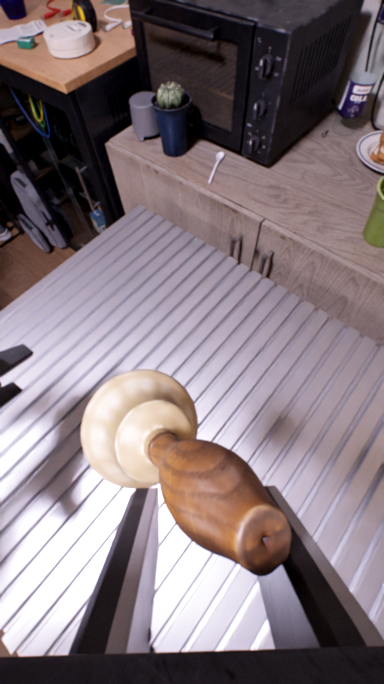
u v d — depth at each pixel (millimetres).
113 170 912
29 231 1591
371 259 607
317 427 514
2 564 455
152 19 621
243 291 652
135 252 720
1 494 489
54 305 659
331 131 817
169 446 112
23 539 468
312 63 624
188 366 577
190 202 782
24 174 1475
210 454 77
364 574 420
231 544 56
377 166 715
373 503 458
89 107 780
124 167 863
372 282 592
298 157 771
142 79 796
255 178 741
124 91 829
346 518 451
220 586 421
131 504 82
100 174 923
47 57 771
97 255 721
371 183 712
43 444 522
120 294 664
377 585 413
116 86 804
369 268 597
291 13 554
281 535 57
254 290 652
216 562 434
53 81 718
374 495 463
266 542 57
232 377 563
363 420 515
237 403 539
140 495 87
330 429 511
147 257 711
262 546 56
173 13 625
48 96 785
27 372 587
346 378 551
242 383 556
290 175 740
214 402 542
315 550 62
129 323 628
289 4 574
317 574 55
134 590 52
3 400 404
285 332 601
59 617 414
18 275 1680
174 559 438
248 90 643
